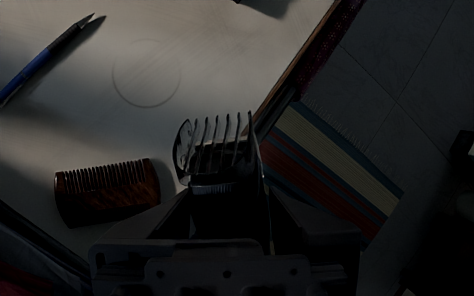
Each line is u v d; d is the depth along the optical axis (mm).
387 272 1309
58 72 254
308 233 106
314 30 295
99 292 89
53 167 266
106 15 254
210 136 291
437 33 1163
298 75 387
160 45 268
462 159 1245
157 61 270
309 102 1092
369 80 1128
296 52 294
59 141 263
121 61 264
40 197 267
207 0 270
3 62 241
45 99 255
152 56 269
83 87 261
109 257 100
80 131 266
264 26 284
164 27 266
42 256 231
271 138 1081
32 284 200
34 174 263
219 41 278
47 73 252
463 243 1403
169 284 89
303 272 88
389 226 1263
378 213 1232
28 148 258
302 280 88
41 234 266
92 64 259
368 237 1242
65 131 263
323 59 395
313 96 1091
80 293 237
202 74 280
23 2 236
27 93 251
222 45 279
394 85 1155
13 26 238
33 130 257
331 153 1138
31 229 263
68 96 259
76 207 266
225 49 280
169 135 283
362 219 1219
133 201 276
